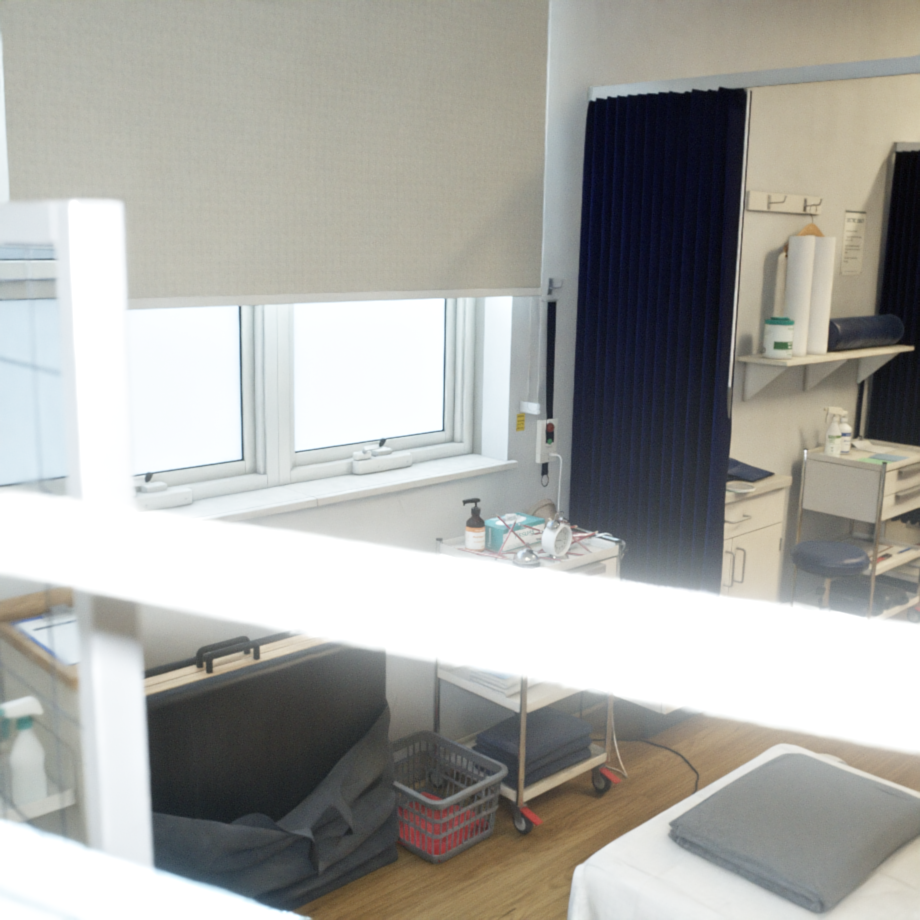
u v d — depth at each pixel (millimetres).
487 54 3159
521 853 3174
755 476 4097
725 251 3237
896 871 1878
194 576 270
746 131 3196
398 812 3169
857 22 4759
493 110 3210
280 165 2730
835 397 5161
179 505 2923
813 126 4633
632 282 3503
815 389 5010
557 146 3539
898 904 1782
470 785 3338
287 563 261
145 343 2878
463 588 243
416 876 3047
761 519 4100
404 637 249
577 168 3624
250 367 3102
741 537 4019
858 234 5062
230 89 2599
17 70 2245
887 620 5209
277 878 2750
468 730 3701
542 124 3363
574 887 1915
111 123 2406
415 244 3081
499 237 3309
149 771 2515
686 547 3506
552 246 3600
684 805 2098
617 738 3926
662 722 3976
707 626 221
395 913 2876
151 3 2426
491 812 3227
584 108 3601
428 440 3636
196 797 2619
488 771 3399
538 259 3446
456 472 3425
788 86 4446
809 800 2023
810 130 4621
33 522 294
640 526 3595
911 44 5148
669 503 3544
